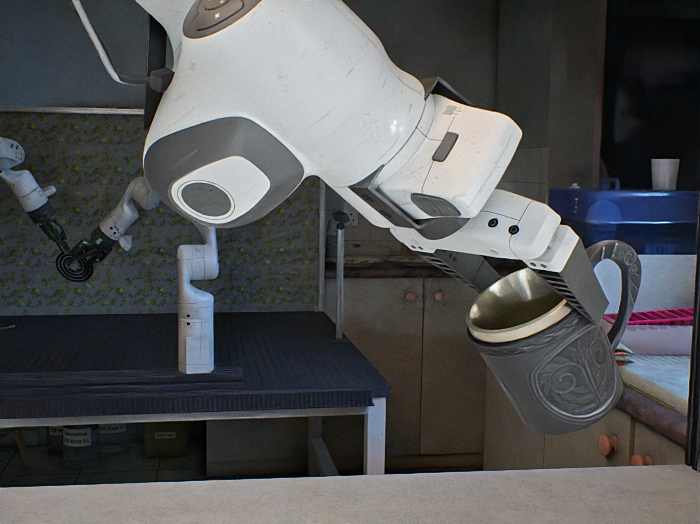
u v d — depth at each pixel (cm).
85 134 329.3
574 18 352.6
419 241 63.7
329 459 325.7
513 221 55.9
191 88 50.9
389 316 367.8
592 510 103.5
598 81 357.1
